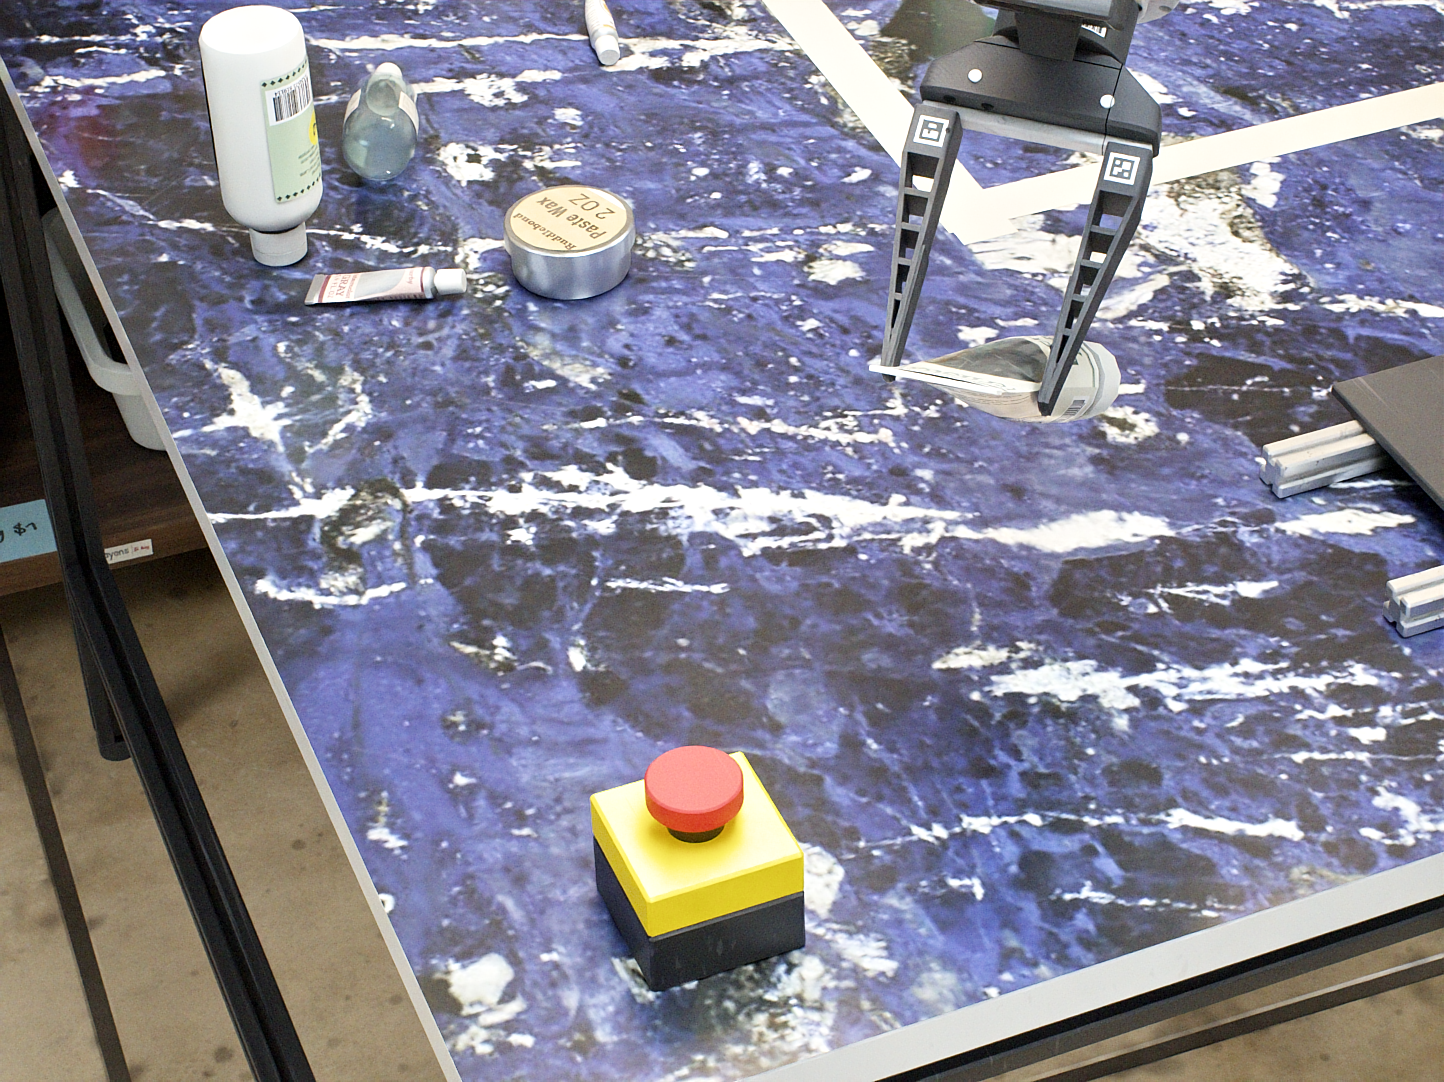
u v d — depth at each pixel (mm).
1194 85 1835
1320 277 1677
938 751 1393
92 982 2480
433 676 1442
